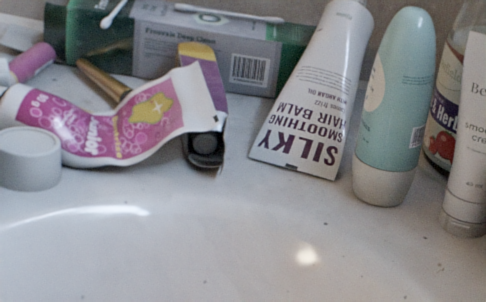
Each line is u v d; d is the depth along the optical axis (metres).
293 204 0.572
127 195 0.546
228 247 0.557
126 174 0.565
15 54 0.671
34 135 0.540
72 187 0.542
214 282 0.554
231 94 0.685
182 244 0.552
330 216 0.569
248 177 0.589
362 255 0.543
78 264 0.525
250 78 0.681
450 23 0.719
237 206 0.562
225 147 0.565
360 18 0.650
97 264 0.531
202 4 0.709
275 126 0.619
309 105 0.625
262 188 0.581
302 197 0.581
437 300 0.516
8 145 0.526
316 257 0.550
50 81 0.647
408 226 0.576
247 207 0.563
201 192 0.564
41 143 0.534
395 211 0.589
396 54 0.541
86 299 0.527
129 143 0.565
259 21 0.695
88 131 0.566
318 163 0.608
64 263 0.520
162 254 0.548
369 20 0.657
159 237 0.548
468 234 0.576
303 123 0.619
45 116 0.552
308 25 0.708
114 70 0.673
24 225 0.507
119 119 0.580
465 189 0.563
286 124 0.619
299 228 0.557
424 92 0.552
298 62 0.641
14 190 0.528
